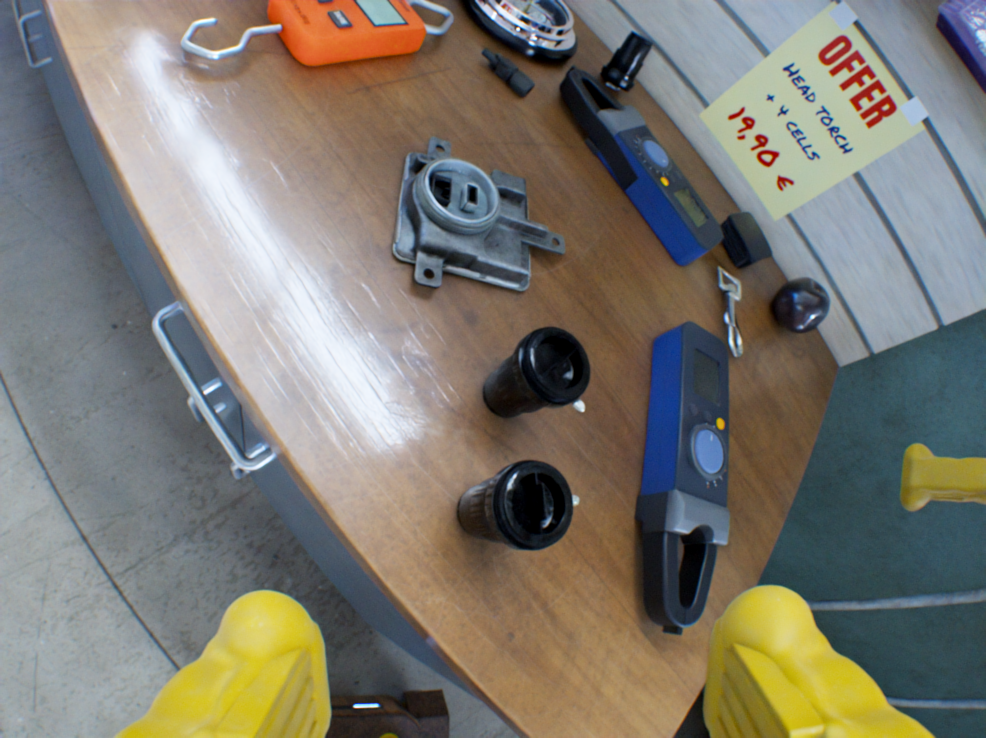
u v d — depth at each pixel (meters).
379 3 0.351
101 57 0.248
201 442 0.967
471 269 0.321
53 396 0.829
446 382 0.294
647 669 0.287
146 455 0.899
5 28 0.946
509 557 0.273
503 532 0.214
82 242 0.953
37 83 0.976
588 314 0.370
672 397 0.343
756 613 0.072
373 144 0.331
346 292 0.283
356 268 0.292
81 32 0.245
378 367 0.277
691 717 1.281
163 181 0.249
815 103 0.437
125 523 0.831
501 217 0.334
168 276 0.248
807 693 0.053
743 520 0.378
